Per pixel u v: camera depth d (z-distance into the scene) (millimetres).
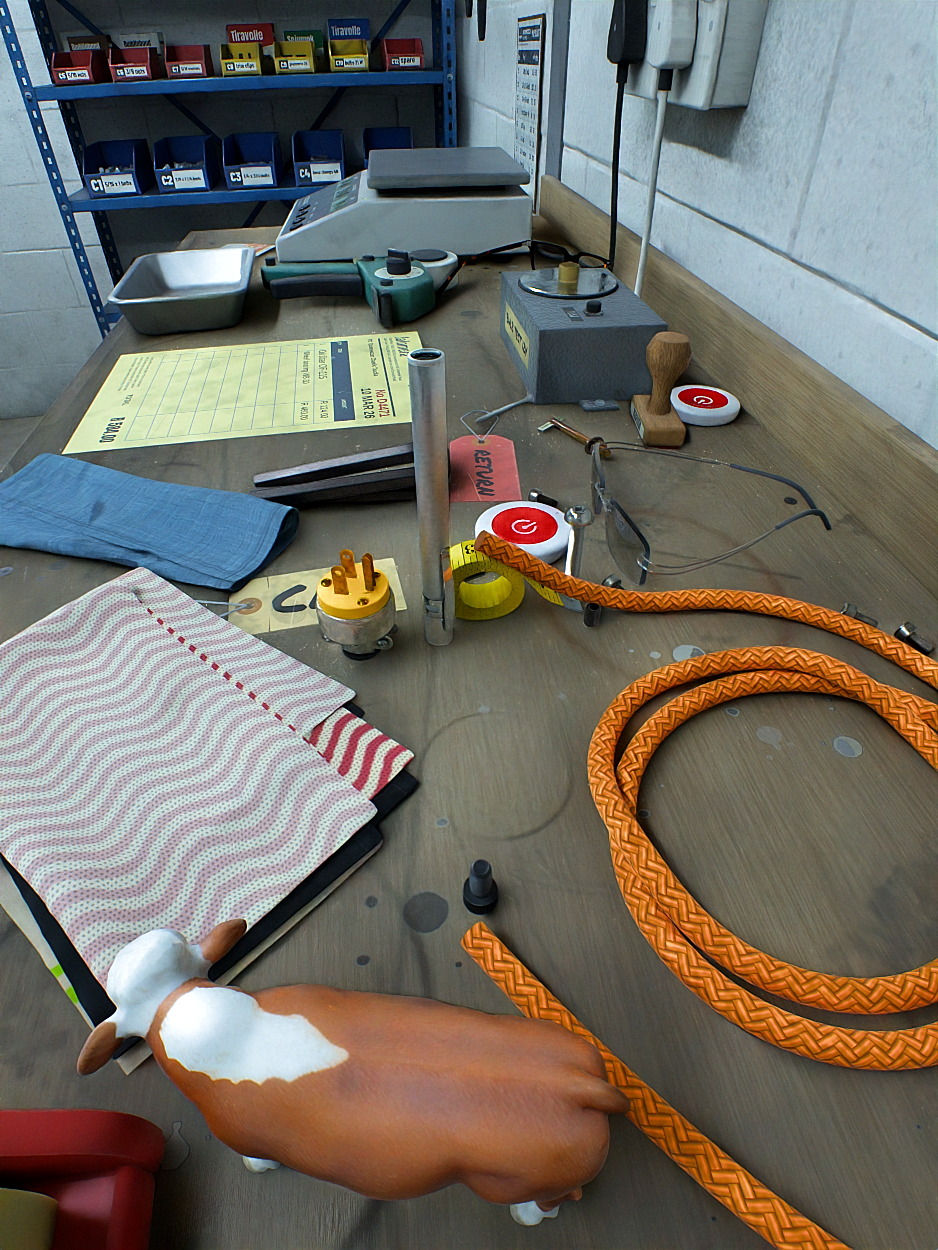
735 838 263
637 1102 188
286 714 300
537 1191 139
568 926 238
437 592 322
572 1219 177
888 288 428
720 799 277
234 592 375
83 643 326
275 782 270
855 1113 194
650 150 760
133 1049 206
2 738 281
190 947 162
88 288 2094
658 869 232
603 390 559
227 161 1987
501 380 601
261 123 2129
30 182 2139
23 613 368
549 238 1008
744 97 552
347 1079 143
